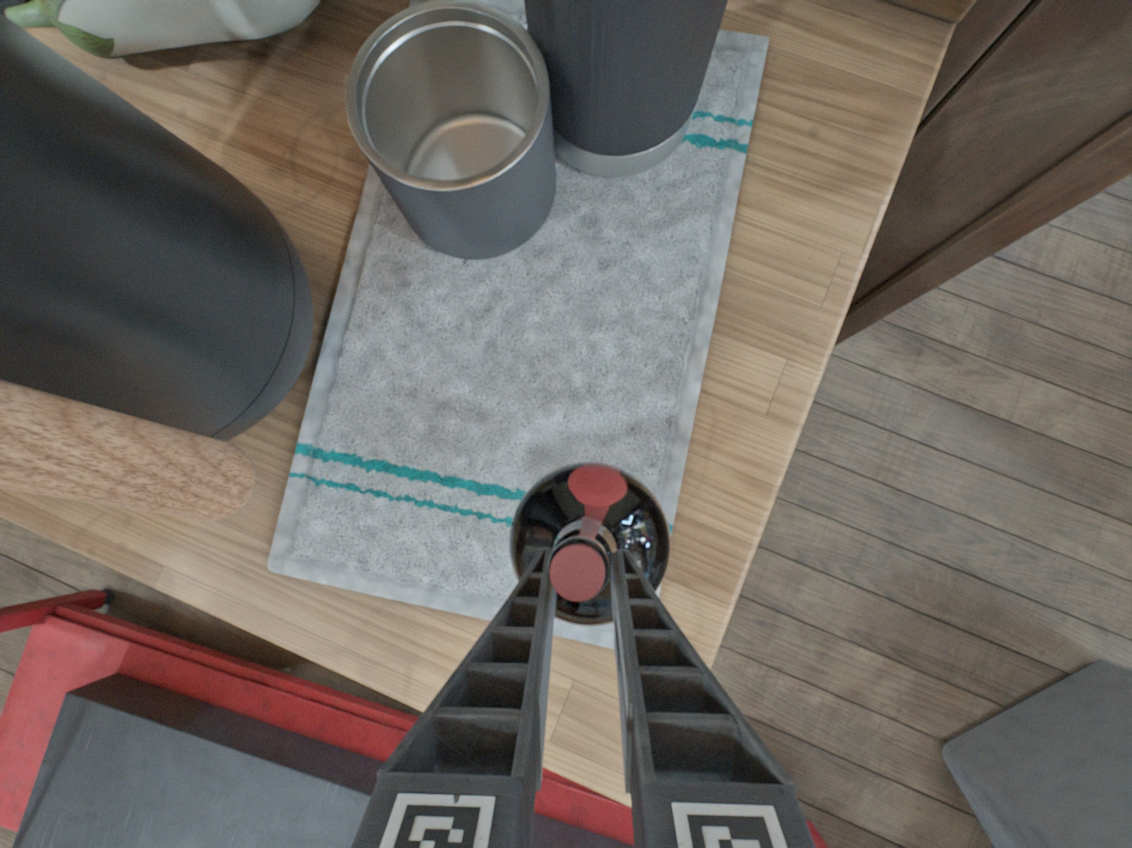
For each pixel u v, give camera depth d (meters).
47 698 1.011
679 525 0.299
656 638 0.127
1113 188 1.155
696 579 0.296
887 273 0.612
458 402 0.307
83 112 0.162
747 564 0.296
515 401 0.305
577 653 0.295
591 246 0.312
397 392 0.309
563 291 0.310
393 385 0.309
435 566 0.299
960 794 1.059
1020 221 0.454
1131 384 1.116
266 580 0.307
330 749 0.961
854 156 0.314
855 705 1.083
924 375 1.137
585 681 0.293
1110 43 0.315
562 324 0.308
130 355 0.186
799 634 1.101
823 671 1.092
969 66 0.359
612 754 0.289
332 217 0.325
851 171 0.313
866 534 1.113
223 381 0.226
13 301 0.148
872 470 1.124
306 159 0.329
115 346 0.179
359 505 0.304
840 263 0.308
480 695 0.117
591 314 0.308
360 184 0.326
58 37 0.345
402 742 0.096
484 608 0.295
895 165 0.312
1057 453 1.110
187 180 0.199
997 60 0.348
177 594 0.309
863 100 0.316
